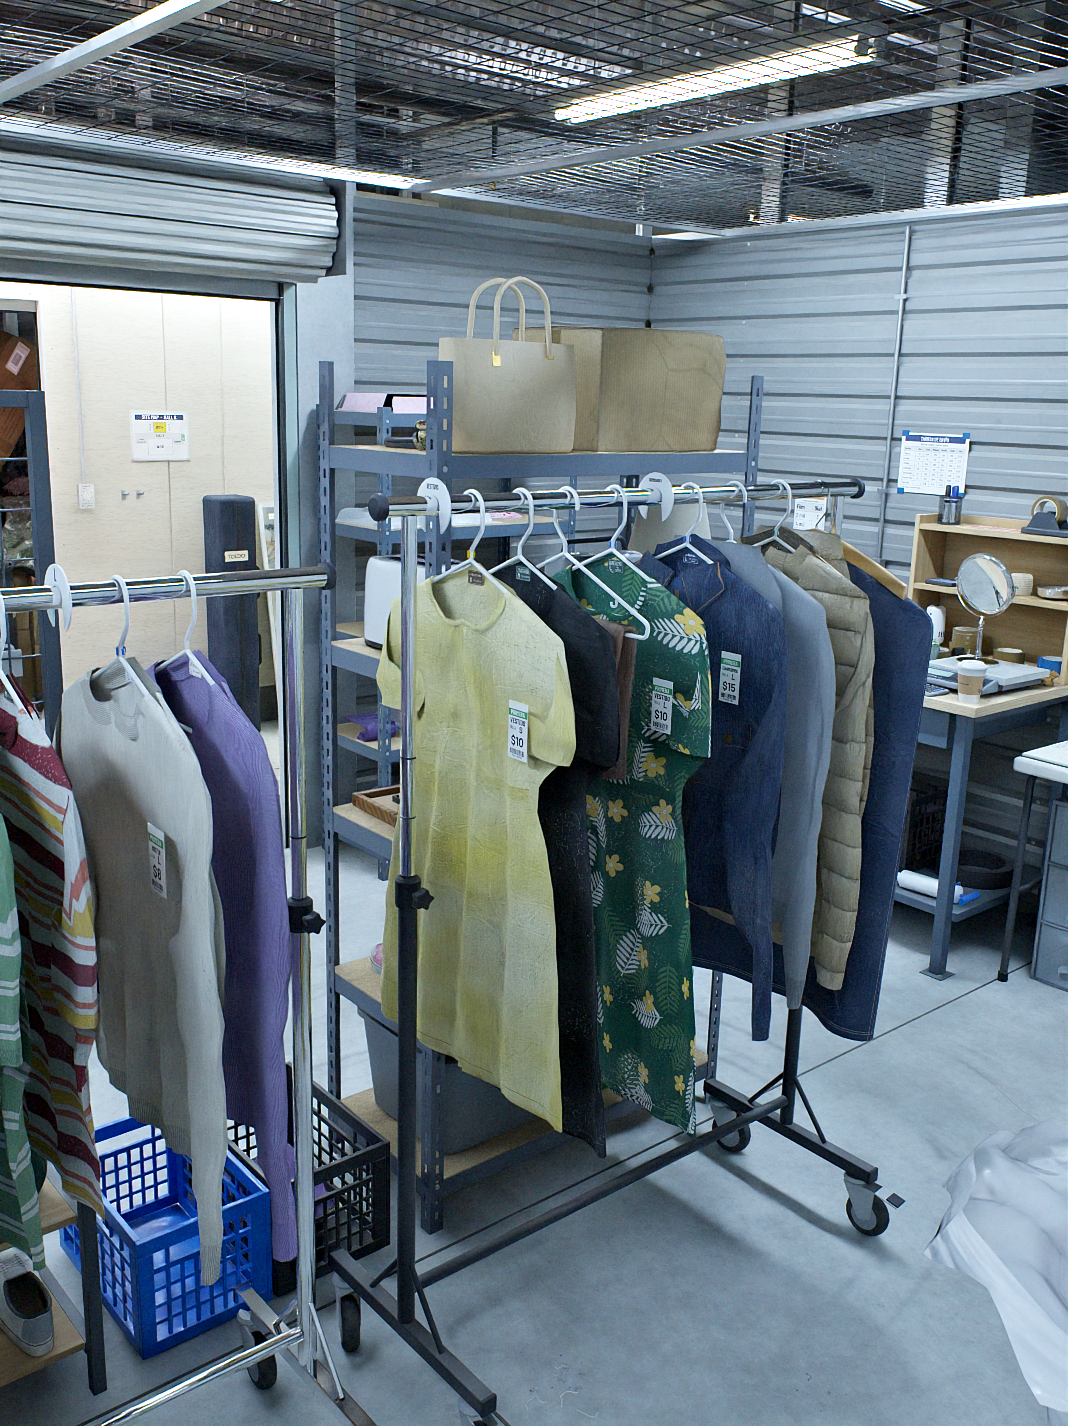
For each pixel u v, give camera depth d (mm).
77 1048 1577
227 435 6554
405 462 2472
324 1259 2629
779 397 5228
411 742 2037
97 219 3816
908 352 4728
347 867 4923
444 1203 2899
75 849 1491
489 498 2037
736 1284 2660
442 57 6266
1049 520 4209
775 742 2252
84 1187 1659
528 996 2089
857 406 4939
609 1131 3202
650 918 2287
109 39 2552
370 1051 3024
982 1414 2335
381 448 2609
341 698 5065
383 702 2281
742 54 3532
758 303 5220
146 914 1787
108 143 3690
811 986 2744
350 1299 2440
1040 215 4299
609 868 2350
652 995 2311
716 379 2913
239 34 5931
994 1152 1080
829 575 2417
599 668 1992
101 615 6321
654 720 2184
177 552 6509
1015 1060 3606
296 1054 2047
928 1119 3295
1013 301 4391
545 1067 2097
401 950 2121
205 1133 1689
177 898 1712
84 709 1823
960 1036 3734
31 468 1927
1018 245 4350
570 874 2131
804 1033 3726
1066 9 4312
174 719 1647
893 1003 3929
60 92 4048
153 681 1707
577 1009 2170
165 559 6475
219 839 1785
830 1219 2881
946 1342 2512
